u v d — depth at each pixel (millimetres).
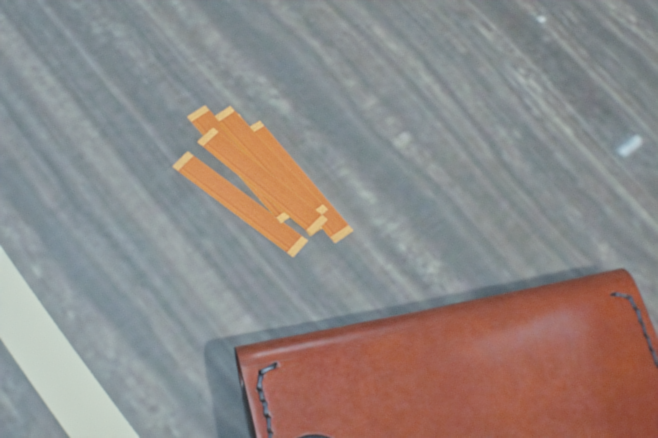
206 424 368
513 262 406
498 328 369
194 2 454
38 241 396
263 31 449
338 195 414
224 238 402
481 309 375
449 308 377
